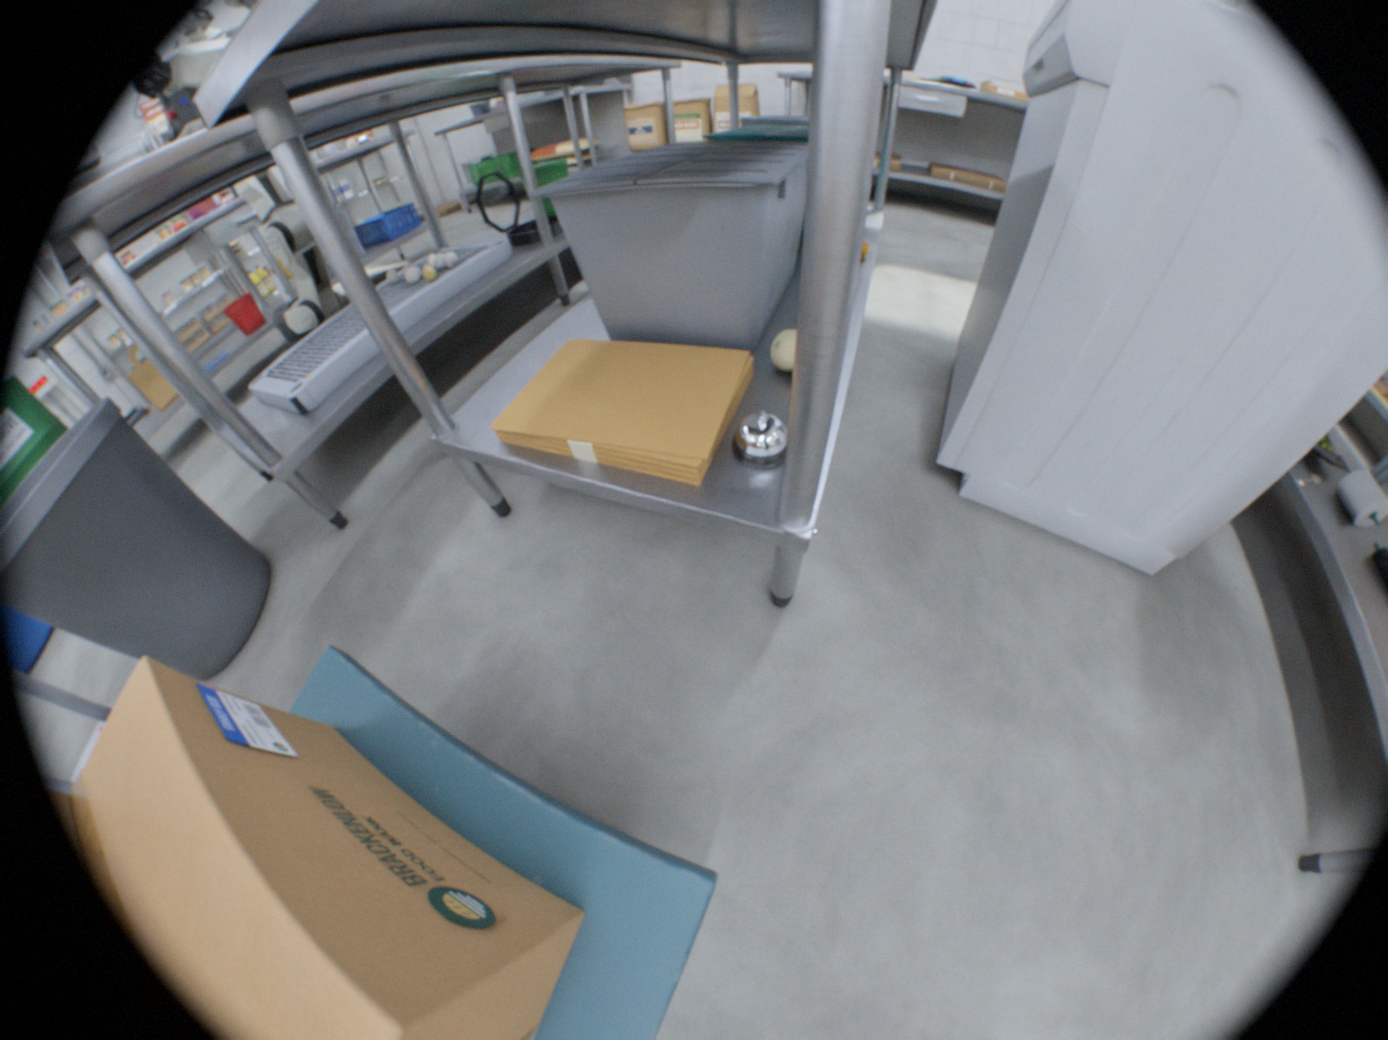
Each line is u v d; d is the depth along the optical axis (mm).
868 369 1105
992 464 723
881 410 995
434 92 874
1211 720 467
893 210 2290
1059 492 678
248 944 79
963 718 558
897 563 734
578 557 771
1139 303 391
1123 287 391
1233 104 165
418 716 395
